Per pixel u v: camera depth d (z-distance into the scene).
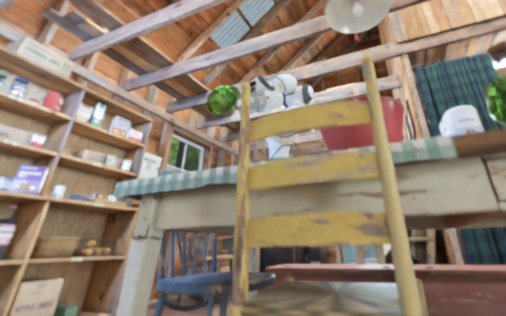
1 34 2.060
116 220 2.518
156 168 3.251
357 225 0.522
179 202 0.856
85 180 2.456
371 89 0.616
